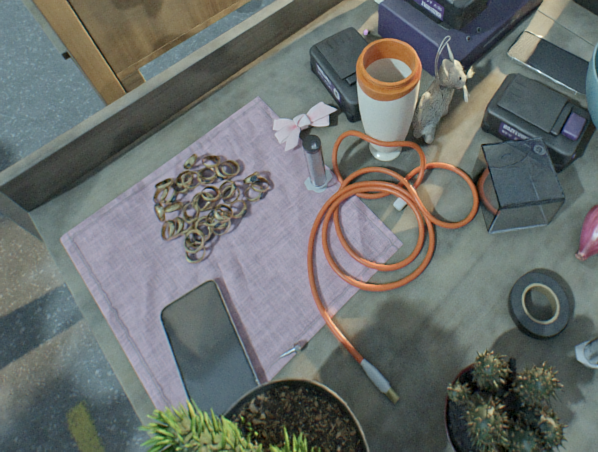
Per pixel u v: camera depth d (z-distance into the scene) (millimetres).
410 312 558
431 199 641
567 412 501
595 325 551
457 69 653
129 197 637
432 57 731
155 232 609
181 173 649
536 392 415
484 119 689
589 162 676
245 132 698
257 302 561
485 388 439
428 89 680
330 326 542
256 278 577
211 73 725
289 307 559
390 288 568
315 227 609
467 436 433
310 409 424
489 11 760
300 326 547
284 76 761
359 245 602
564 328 535
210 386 504
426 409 502
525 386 425
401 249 601
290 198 639
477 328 548
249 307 558
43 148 603
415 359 529
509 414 431
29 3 965
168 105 697
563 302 548
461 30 729
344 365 525
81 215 623
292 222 619
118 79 899
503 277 582
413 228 617
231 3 989
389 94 532
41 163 596
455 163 673
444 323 551
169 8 887
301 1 782
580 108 673
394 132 598
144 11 853
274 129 686
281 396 429
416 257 595
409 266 589
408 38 752
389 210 631
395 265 583
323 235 603
